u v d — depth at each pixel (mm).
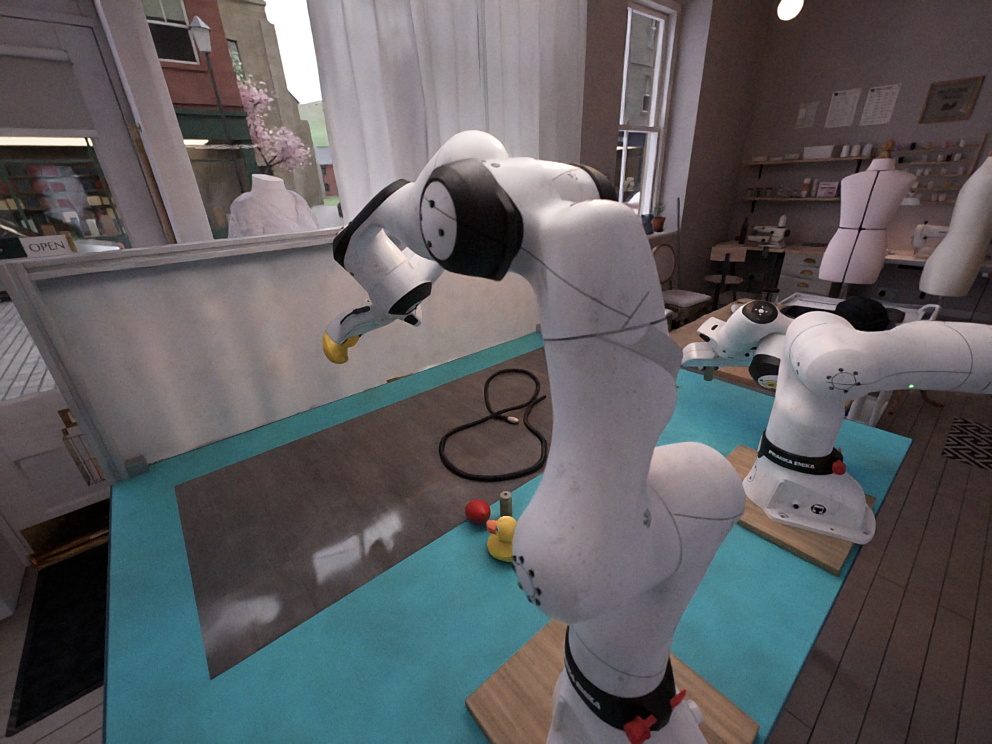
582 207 337
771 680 586
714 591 714
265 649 657
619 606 344
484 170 357
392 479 1021
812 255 3995
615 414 337
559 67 2599
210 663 640
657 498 366
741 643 634
